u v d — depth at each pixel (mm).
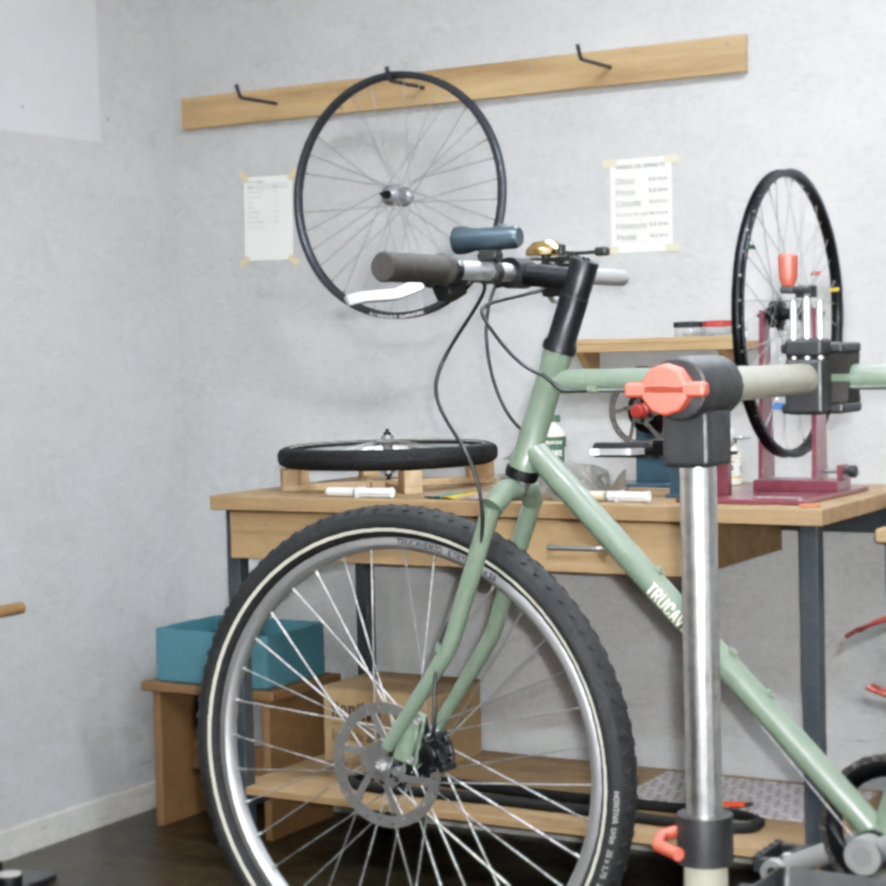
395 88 4470
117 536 4670
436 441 4401
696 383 1684
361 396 4597
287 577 2450
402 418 4540
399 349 4533
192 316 4849
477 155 4391
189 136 4819
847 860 2017
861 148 3923
